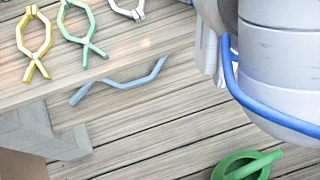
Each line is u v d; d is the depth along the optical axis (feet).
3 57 2.074
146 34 2.009
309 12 0.503
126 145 4.489
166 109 4.542
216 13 0.839
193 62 3.336
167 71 3.343
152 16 2.031
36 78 2.019
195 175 4.310
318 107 0.550
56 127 3.333
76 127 4.142
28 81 1.995
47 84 2.003
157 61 3.378
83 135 4.315
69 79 1.996
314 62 0.527
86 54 1.965
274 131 0.607
